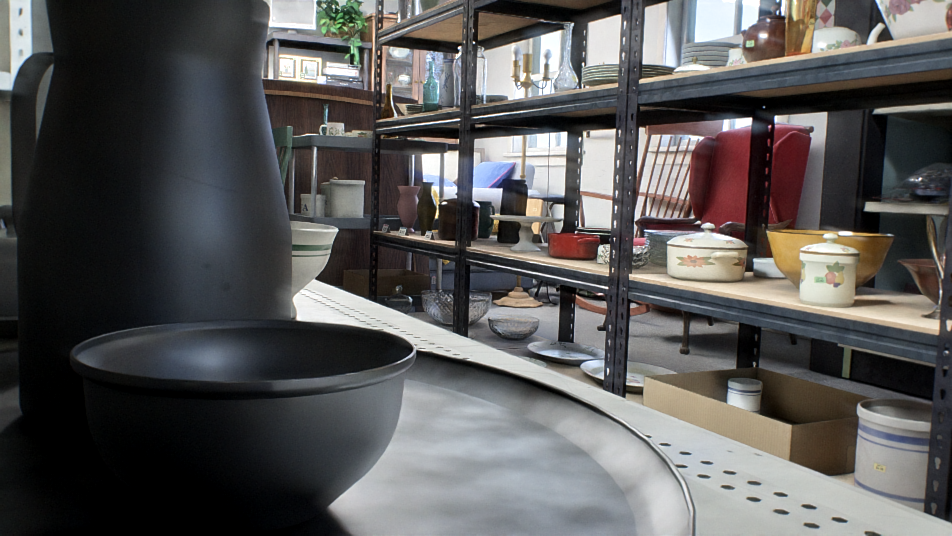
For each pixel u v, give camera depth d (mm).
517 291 5075
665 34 5103
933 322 1505
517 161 6162
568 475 309
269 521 243
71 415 327
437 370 450
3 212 602
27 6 1684
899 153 3324
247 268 343
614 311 2221
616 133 2205
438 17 3171
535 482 301
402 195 3758
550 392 391
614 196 2215
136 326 323
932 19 1592
